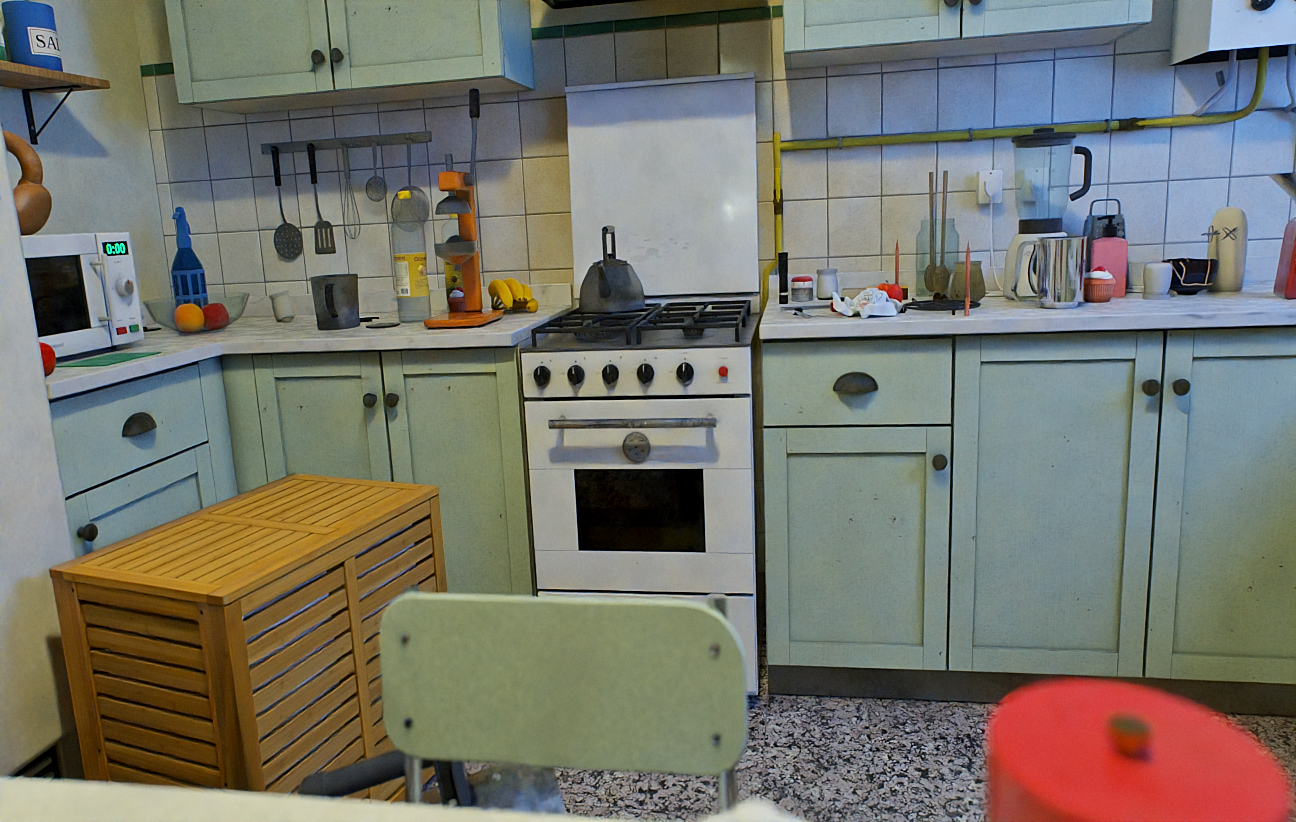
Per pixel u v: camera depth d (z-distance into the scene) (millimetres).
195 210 2894
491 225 2732
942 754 2010
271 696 1553
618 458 2142
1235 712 2103
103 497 1930
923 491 2082
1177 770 357
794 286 2468
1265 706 2088
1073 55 2368
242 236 2883
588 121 2573
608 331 2110
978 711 2169
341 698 1718
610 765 874
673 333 2260
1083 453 2003
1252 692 2087
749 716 2204
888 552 2123
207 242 2908
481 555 2311
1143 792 345
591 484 2233
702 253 2562
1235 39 2092
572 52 2593
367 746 1787
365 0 2376
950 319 1967
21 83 2315
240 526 1789
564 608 873
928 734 2087
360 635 1758
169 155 2874
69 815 638
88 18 2634
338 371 2276
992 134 2413
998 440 2031
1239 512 1969
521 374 2219
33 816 639
